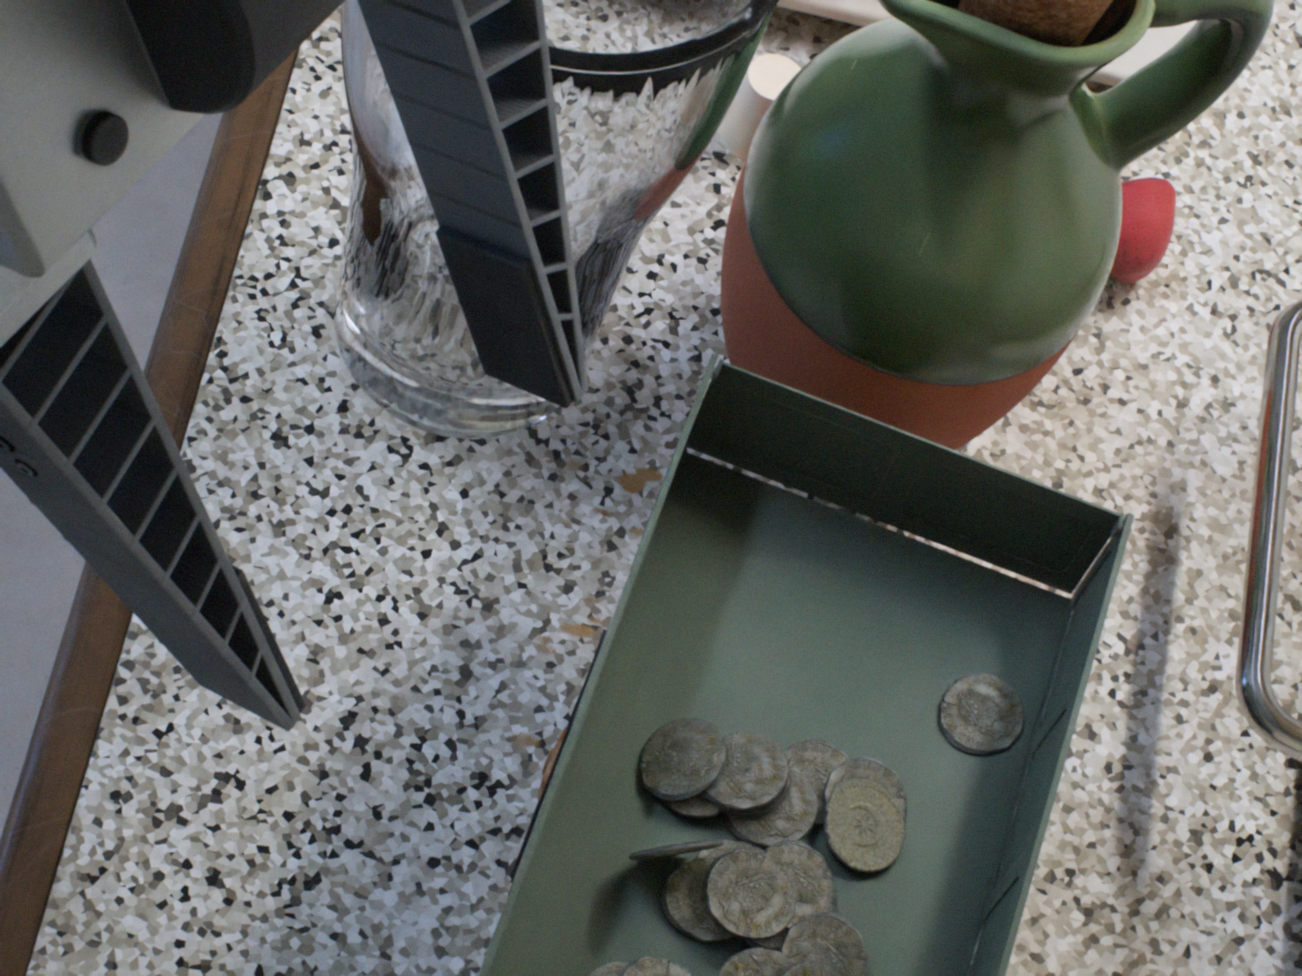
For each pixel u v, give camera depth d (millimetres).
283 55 356
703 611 673
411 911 694
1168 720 752
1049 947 718
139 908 682
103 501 409
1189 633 764
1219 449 791
